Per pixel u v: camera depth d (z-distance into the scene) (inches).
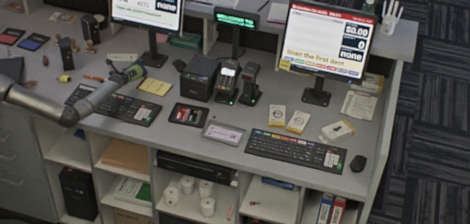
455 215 140.65
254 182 113.56
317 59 104.52
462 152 157.68
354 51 102.20
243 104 109.82
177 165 103.60
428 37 200.71
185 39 121.92
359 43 101.43
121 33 125.88
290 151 100.02
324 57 104.04
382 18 113.06
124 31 126.53
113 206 119.13
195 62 110.43
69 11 131.40
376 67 118.63
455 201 144.08
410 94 175.82
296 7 101.95
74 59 117.81
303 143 101.41
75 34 124.60
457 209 142.14
